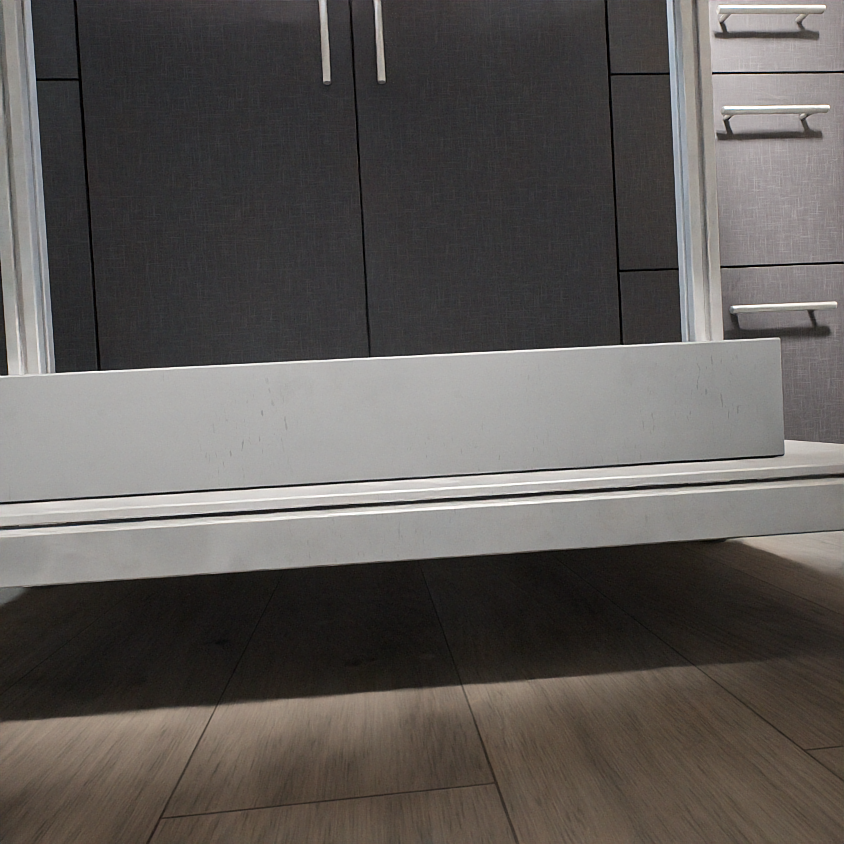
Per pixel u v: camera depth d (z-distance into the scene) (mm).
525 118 973
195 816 334
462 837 307
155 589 791
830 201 1019
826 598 622
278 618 652
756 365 531
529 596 680
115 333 926
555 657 515
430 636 578
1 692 505
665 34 990
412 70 957
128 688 500
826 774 341
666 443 528
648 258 994
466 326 971
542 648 535
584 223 984
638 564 785
